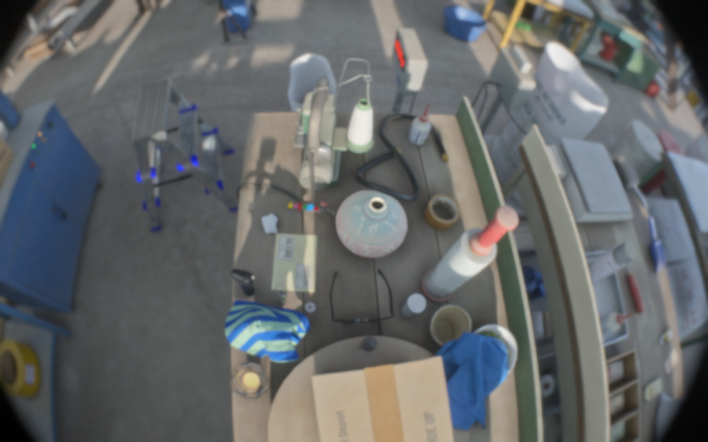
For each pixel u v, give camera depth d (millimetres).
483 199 961
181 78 2362
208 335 1548
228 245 1770
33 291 1105
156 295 1608
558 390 1241
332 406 491
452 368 712
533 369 664
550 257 1014
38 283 1154
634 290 846
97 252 1674
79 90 2325
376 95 2349
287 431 629
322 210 922
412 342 782
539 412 614
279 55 2515
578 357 774
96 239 1710
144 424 1286
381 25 2831
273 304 803
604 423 592
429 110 2323
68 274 1437
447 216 944
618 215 930
